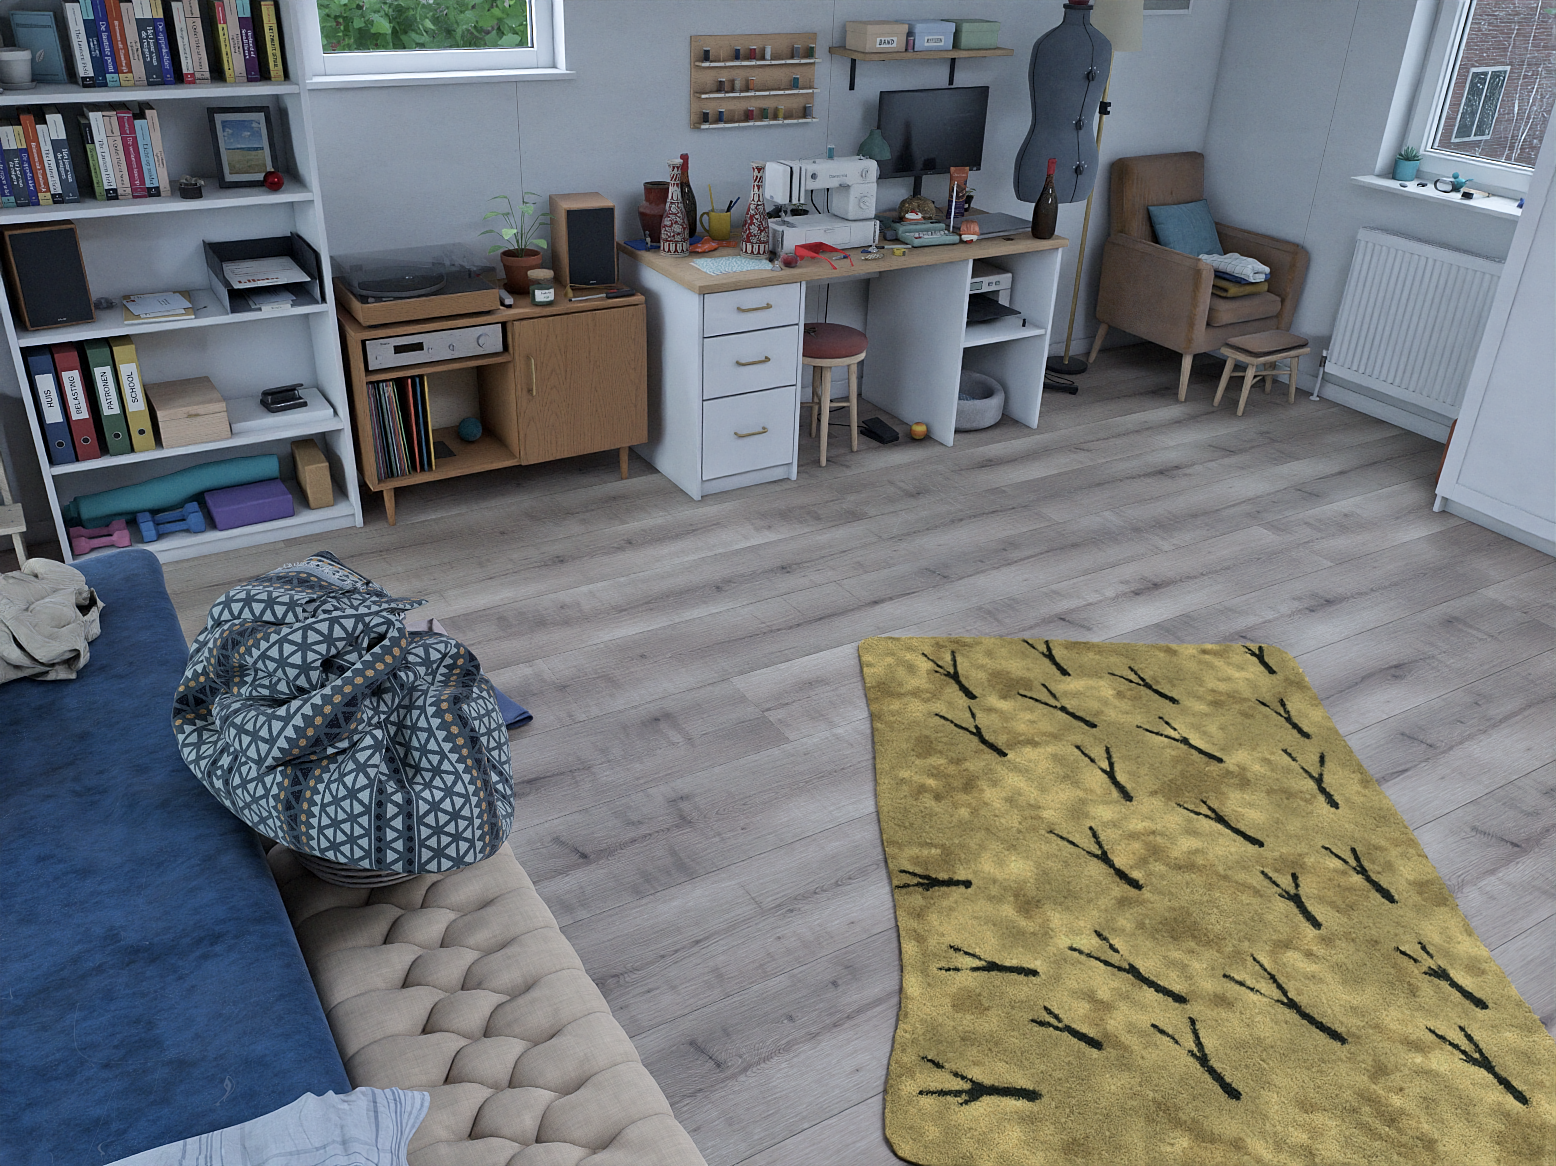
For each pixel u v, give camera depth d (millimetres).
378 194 4030
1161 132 5620
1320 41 5184
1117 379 5633
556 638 3558
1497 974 2539
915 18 4749
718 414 4272
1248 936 2612
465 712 1991
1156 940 2590
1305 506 4513
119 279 3734
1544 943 2638
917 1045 2336
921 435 4907
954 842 2834
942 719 3252
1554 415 4075
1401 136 5097
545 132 4219
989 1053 2326
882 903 2674
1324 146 5270
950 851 2810
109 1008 1610
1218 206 5786
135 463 3974
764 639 3592
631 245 4395
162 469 4024
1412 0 4826
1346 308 5235
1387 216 5099
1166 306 5300
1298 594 3936
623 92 4297
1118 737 3207
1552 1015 2466
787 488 4495
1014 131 5205
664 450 4515
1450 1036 2396
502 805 2004
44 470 3562
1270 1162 2145
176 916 1749
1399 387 5108
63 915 1749
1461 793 3077
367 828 1775
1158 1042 2359
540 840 2812
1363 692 3457
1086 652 3569
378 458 4000
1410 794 3066
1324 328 5454
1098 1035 2372
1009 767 3086
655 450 4581
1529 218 4002
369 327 3807
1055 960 2528
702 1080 2264
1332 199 5291
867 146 4480
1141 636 3679
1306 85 5280
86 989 1636
